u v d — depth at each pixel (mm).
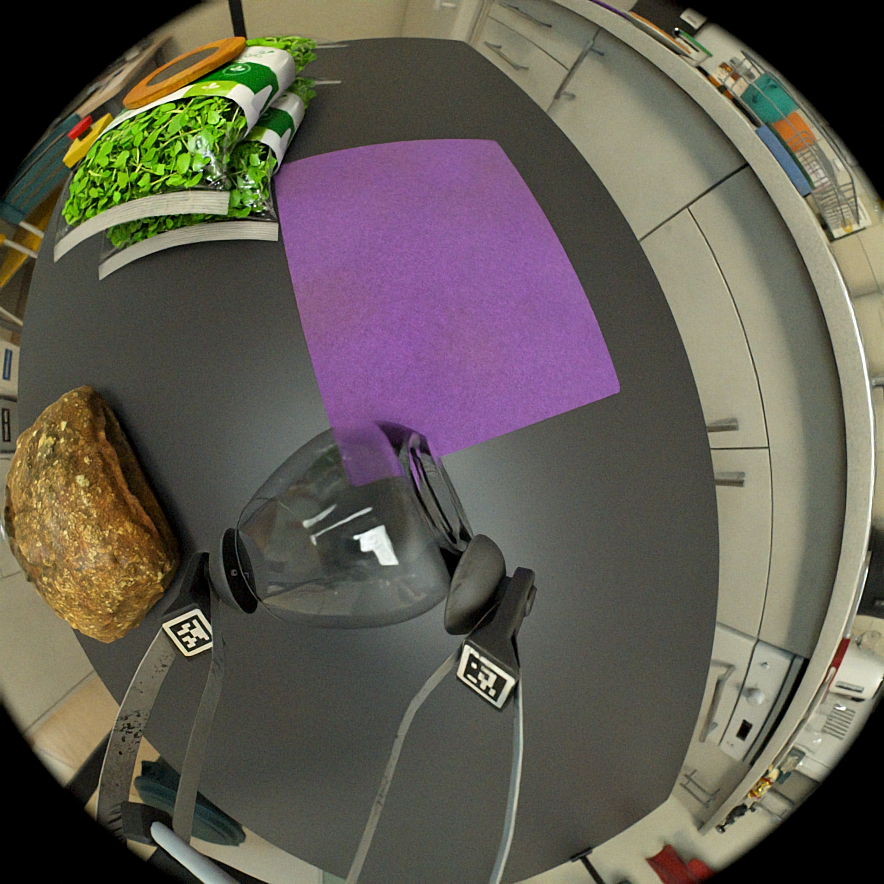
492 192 208
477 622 95
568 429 217
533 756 212
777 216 157
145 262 152
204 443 168
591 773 231
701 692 273
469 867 196
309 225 180
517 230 211
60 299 125
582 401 217
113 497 111
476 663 75
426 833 186
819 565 208
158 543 130
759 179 148
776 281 209
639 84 190
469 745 199
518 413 206
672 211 314
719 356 355
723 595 420
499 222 208
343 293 185
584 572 219
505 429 204
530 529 209
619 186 378
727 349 336
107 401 148
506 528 206
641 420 232
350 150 185
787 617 258
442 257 198
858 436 132
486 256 205
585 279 225
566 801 225
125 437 144
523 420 207
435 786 191
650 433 234
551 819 222
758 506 335
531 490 210
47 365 125
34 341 116
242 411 174
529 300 211
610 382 223
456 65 212
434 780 191
